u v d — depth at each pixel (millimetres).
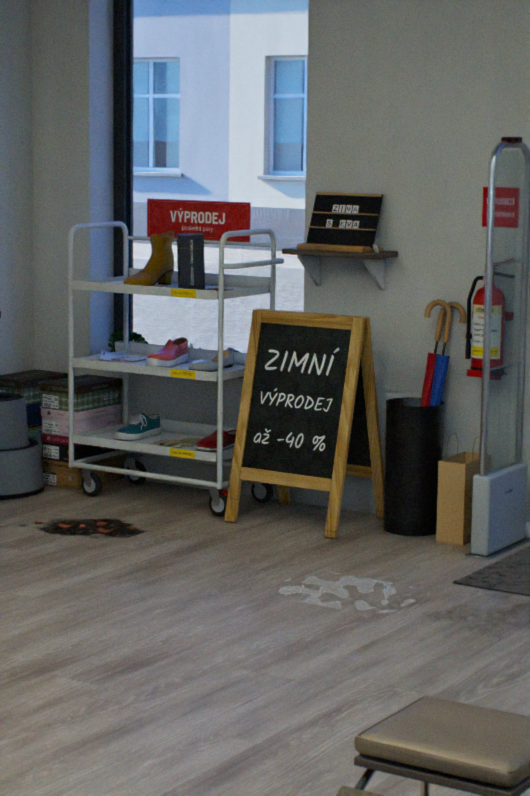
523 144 6240
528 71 6372
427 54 6585
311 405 6631
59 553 6247
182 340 7230
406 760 3253
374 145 6755
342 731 4431
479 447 6668
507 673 4923
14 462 7145
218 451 6792
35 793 3993
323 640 5220
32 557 6184
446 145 6588
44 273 7732
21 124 7605
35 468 7236
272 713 4561
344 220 6783
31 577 5909
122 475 7593
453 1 6500
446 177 6604
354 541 6485
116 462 7541
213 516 6875
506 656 5083
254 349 6785
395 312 6795
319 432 6600
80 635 5241
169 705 4614
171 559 6180
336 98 6821
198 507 7035
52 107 7593
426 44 6582
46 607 5542
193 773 4129
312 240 6844
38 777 4092
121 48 7563
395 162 6714
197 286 6963
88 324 7632
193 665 4961
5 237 7584
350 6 6738
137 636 5238
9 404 7164
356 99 6773
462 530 6426
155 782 4070
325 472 6568
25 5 7555
